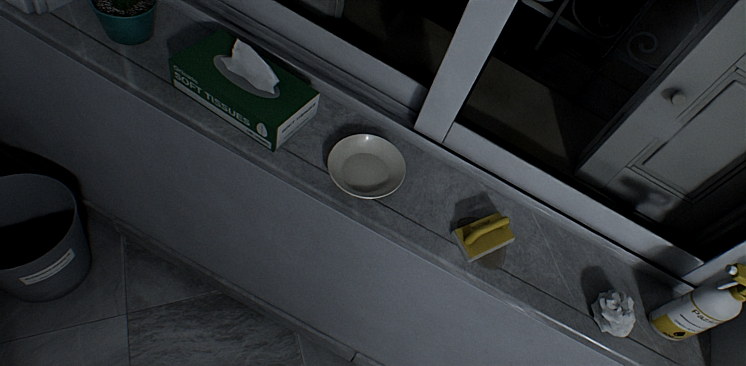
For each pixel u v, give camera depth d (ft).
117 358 4.174
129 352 4.244
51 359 3.962
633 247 3.131
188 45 2.888
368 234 3.070
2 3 2.543
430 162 3.077
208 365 4.440
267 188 3.123
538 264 2.918
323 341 4.788
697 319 2.691
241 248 3.996
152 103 2.618
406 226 2.724
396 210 2.764
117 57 2.641
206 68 2.576
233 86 2.576
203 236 4.126
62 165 4.242
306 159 2.734
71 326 4.172
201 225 3.970
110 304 4.407
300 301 4.367
